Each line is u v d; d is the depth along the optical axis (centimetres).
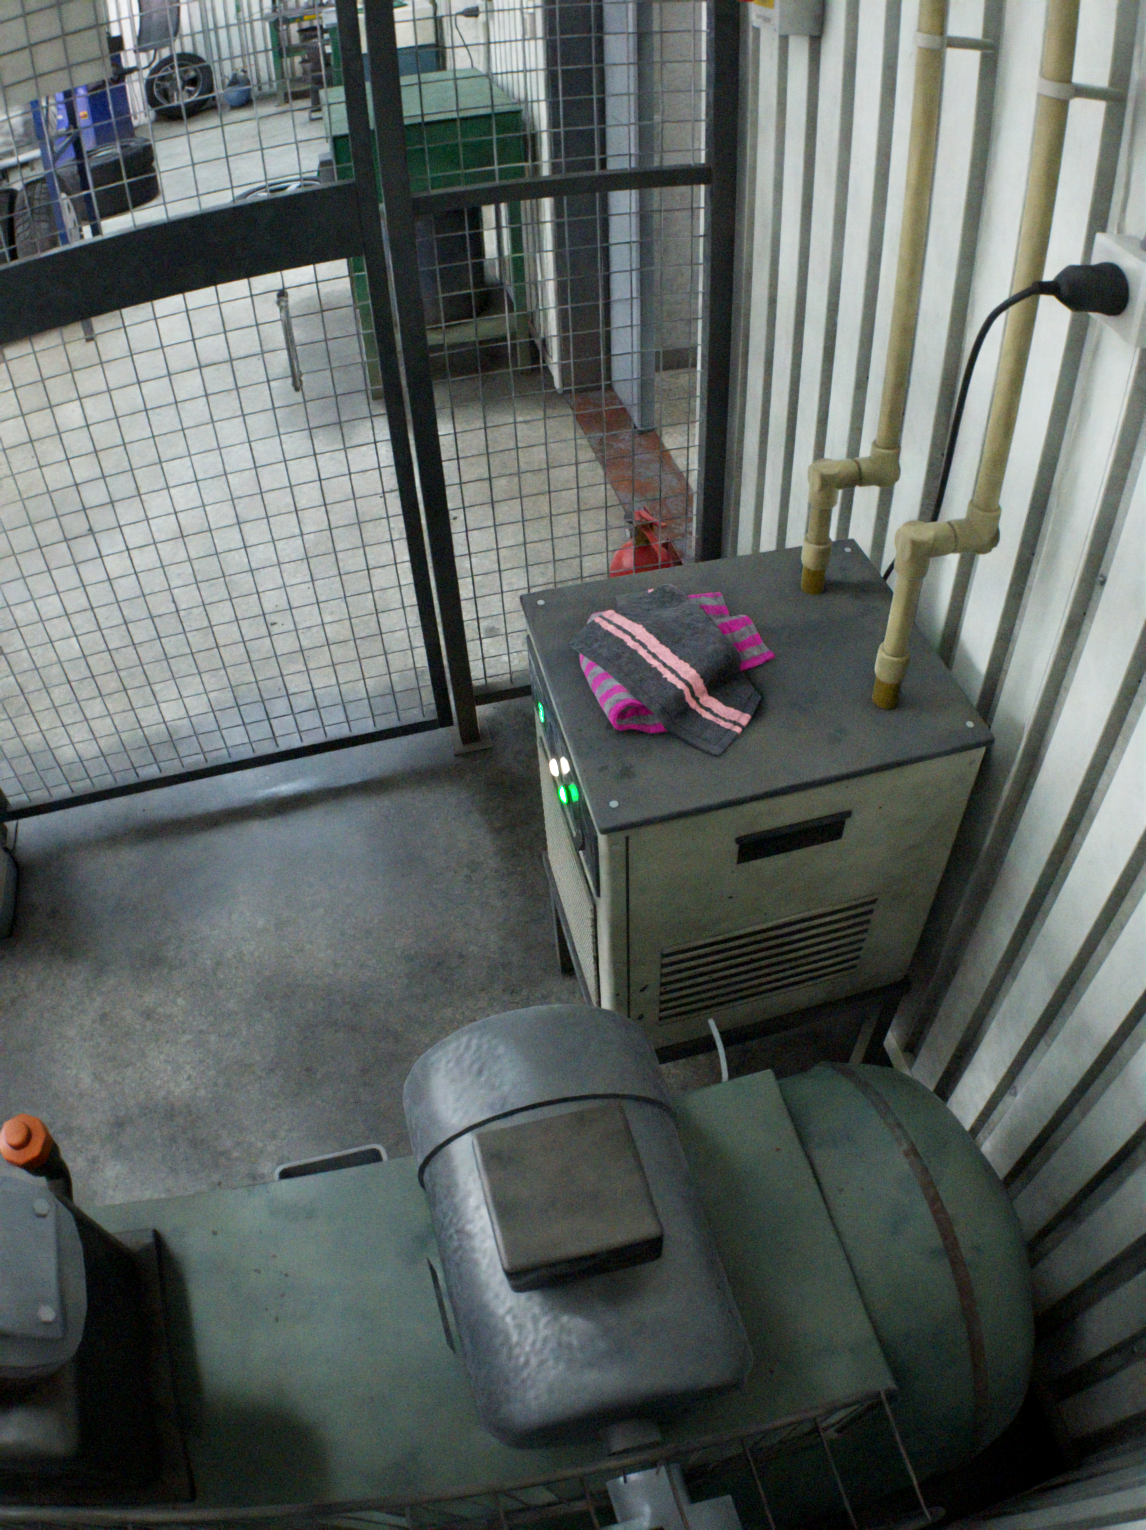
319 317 376.7
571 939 151.8
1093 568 94.1
